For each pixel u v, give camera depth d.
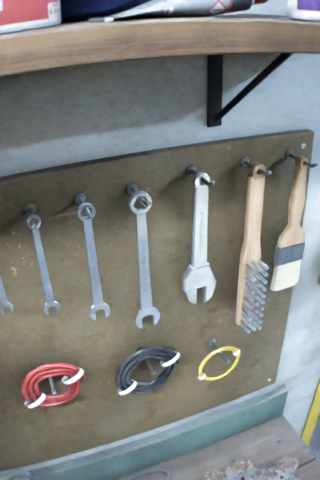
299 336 0.856
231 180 0.588
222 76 0.523
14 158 0.473
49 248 0.526
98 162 0.502
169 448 0.832
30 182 0.478
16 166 0.478
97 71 0.465
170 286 0.632
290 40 0.297
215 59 0.509
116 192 0.528
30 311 0.556
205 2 0.315
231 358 0.771
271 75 0.554
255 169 0.550
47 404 0.606
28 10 0.266
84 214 0.524
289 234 0.631
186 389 0.763
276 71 0.554
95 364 0.646
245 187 0.603
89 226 0.499
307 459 0.839
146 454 0.811
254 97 0.560
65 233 0.526
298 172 0.585
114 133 0.508
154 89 0.502
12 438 0.654
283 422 0.932
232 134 0.573
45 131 0.473
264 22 0.283
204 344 0.723
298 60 0.558
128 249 0.573
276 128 0.597
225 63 0.520
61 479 0.751
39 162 0.487
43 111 0.462
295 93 0.582
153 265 0.602
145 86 0.495
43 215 0.503
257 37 0.286
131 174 0.525
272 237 0.670
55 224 0.515
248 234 0.598
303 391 0.977
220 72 0.520
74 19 0.337
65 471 0.743
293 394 0.963
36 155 0.482
